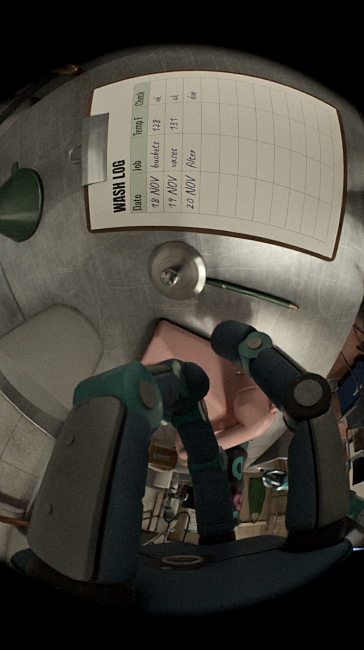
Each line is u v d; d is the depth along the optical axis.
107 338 0.305
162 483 0.905
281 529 1.418
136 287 0.234
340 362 1.280
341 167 0.074
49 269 0.238
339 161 0.070
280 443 1.237
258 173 0.119
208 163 0.124
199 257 0.182
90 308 0.271
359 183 0.076
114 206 0.167
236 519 0.207
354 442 1.228
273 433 0.431
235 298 0.216
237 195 0.139
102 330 0.295
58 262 0.228
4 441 0.231
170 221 0.171
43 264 0.234
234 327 0.074
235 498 0.243
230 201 0.145
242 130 0.090
